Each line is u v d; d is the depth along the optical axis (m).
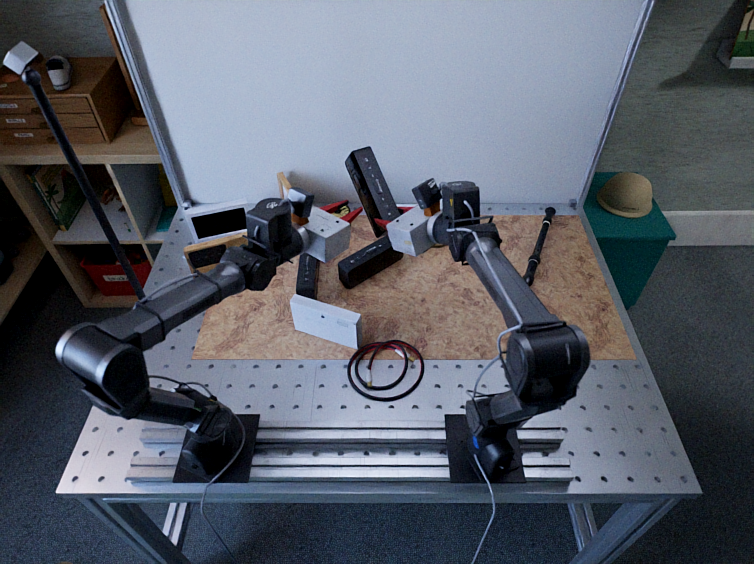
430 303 1.297
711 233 2.489
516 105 1.341
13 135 1.726
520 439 1.007
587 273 1.368
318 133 1.400
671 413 1.920
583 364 0.629
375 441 1.014
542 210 1.550
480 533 1.633
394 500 1.029
